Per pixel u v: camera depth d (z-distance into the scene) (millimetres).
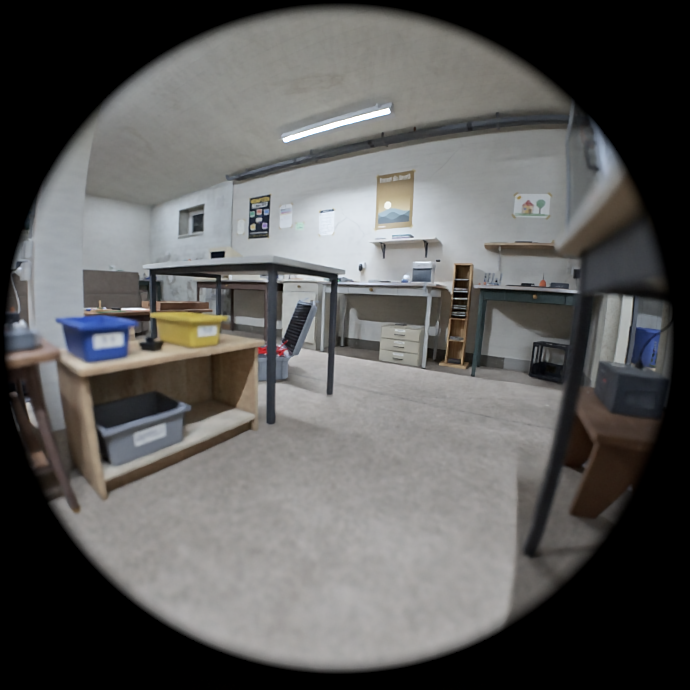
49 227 950
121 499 742
